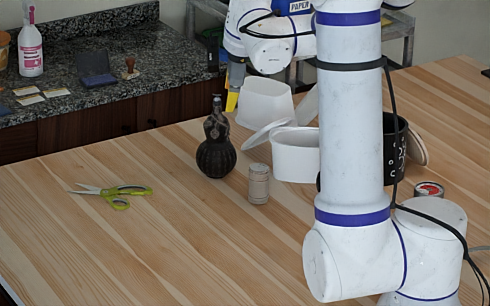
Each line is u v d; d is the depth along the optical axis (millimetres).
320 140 2516
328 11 2411
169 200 3242
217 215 3178
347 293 2539
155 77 3888
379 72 2463
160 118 3937
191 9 4366
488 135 3636
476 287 2897
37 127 3699
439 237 2548
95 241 3047
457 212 2610
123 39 4169
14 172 3358
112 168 3393
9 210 3171
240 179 3355
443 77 4015
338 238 2512
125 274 2916
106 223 3127
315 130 3380
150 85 3840
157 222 3138
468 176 3400
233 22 3032
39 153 3738
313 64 4604
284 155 3309
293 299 2839
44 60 3994
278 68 2949
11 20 4050
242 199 3256
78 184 3296
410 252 2553
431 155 3510
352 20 2400
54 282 2875
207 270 2942
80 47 4099
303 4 3988
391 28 4102
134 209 3194
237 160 3454
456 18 5195
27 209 3178
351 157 2473
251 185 3216
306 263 2615
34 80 3849
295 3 3968
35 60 3847
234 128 3636
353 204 2494
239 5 3006
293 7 3971
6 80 3845
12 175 3342
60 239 3050
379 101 2476
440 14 5132
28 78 3862
